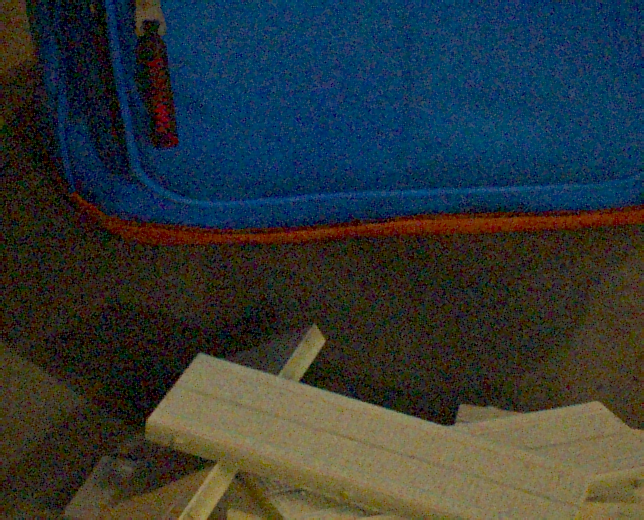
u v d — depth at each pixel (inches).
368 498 28.21
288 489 28.93
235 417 29.27
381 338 34.38
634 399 33.28
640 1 29.46
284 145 31.48
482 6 29.37
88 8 31.82
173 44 29.70
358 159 31.79
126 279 35.51
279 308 34.92
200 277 35.48
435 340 34.31
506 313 34.68
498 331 34.40
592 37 29.86
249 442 28.69
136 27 29.37
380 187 32.92
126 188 34.61
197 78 30.22
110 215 35.39
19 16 40.57
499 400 33.37
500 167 32.07
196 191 32.69
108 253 35.96
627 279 35.13
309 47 29.81
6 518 32.03
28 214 36.69
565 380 33.61
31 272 35.70
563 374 33.70
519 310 34.71
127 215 35.14
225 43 29.69
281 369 31.37
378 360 34.05
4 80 39.25
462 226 35.76
